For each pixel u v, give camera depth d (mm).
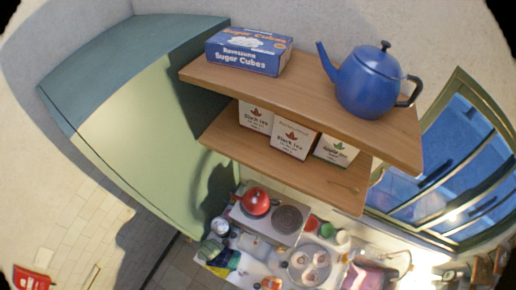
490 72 175
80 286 742
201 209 908
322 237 1123
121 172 371
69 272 657
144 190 470
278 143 554
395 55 339
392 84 253
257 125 587
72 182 642
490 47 135
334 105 341
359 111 311
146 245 1422
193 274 1753
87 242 794
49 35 313
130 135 361
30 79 317
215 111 654
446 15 187
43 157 469
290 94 352
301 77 386
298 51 454
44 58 339
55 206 563
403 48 314
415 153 286
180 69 413
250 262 1083
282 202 946
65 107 270
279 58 341
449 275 791
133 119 352
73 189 655
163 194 563
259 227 875
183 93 464
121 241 1097
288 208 923
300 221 885
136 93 331
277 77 381
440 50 255
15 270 238
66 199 623
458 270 789
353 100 301
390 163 295
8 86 228
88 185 741
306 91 359
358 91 285
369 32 336
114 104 293
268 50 345
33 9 176
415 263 995
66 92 300
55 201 561
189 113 526
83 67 357
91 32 470
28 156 395
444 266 860
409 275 940
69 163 605
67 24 358
